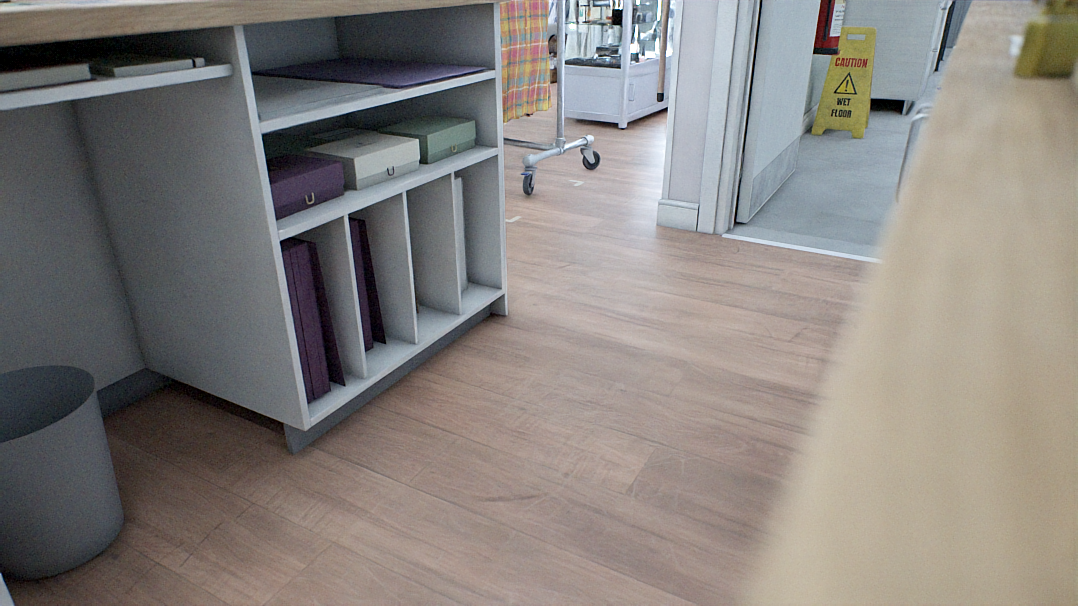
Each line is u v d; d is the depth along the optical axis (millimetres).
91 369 1627
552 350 1970
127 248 1577
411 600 1199
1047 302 152
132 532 1348
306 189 1432
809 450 109
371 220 1713
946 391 121
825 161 3804
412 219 1902
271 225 1310
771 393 1766
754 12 2502
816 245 2682
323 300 1520
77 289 1562
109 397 1692
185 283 1514
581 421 1664
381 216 1692
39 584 1236
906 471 102
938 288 159
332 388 1619
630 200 3205
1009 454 105
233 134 1258
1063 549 88
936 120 325
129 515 1390
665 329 2078
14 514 1170
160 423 1669
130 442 1603
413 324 1777
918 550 88
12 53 1355
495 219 2018
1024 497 97
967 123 318
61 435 1172
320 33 2000
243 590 1221
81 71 1011
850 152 3978
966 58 528
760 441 1590
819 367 1877
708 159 2689
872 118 4829
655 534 1334
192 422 1672
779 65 2813
